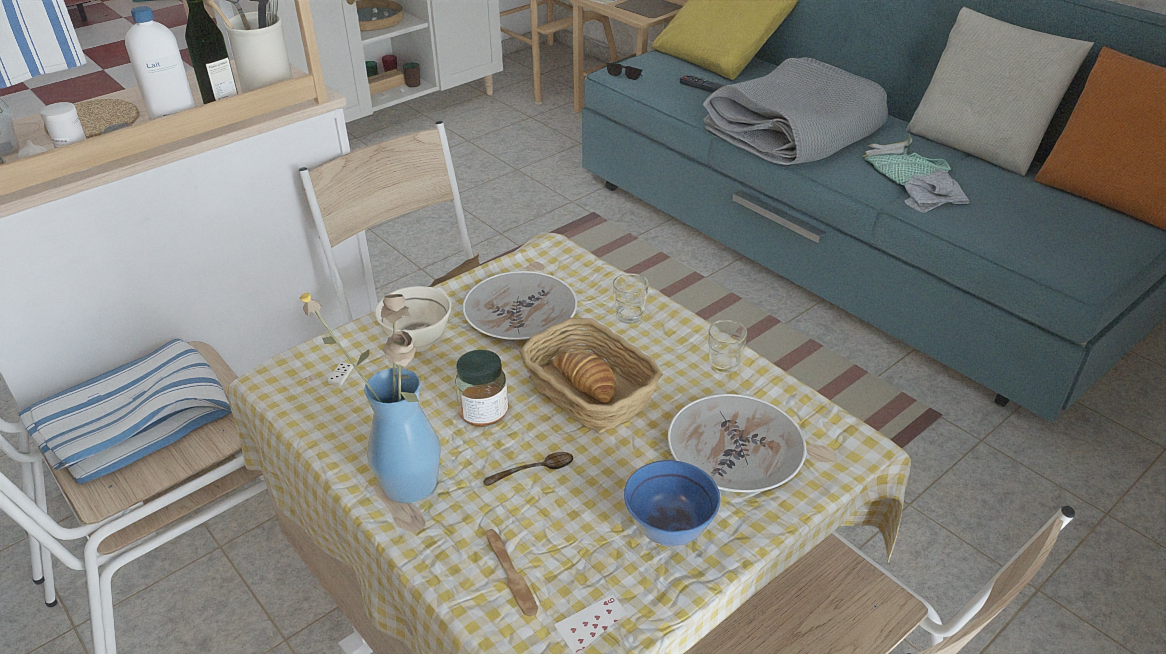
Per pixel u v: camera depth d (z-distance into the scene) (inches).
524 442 55.21
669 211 128.59
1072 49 101.50
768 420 55.97
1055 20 104.55
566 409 56.96
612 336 59.22
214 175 74.44
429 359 61.38
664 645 44.35
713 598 46.27
